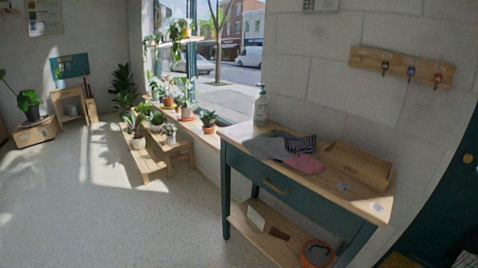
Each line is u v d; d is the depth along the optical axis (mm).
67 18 2275
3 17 1348
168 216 1319
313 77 732
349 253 459
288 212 1061
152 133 1873
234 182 1437
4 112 1923
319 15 620
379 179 455
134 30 2816
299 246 864
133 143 1782
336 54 626
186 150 2042
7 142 1986
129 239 1065
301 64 756
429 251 618
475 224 433
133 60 3274
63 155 1900
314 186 501
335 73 653
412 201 514
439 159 422
